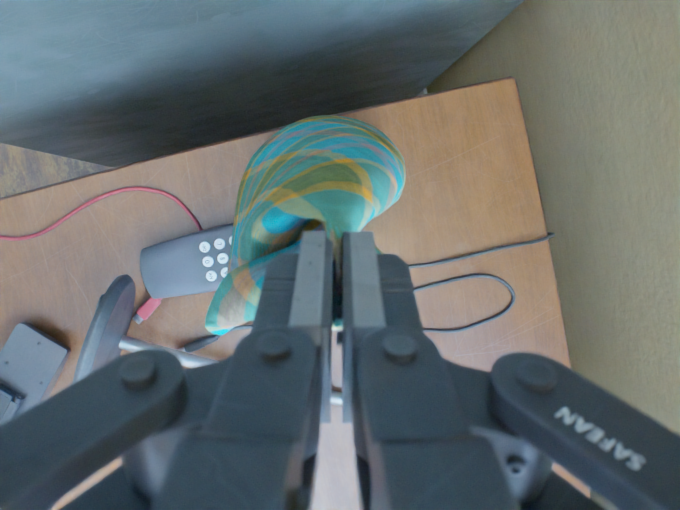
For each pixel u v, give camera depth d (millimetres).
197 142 991
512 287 474
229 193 446
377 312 82
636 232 507
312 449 78
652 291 503
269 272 101
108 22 367
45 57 397
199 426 67
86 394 64
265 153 307
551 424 60
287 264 104
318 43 551
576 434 58
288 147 269
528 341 480
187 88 600
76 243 439
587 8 490
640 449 56
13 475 53
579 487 500
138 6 354
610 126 507
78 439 58
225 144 442
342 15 480
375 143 244
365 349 73
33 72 420
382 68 742
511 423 64
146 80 529
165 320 452
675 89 405
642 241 501
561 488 73
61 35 365
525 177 466
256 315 88
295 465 54
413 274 466
